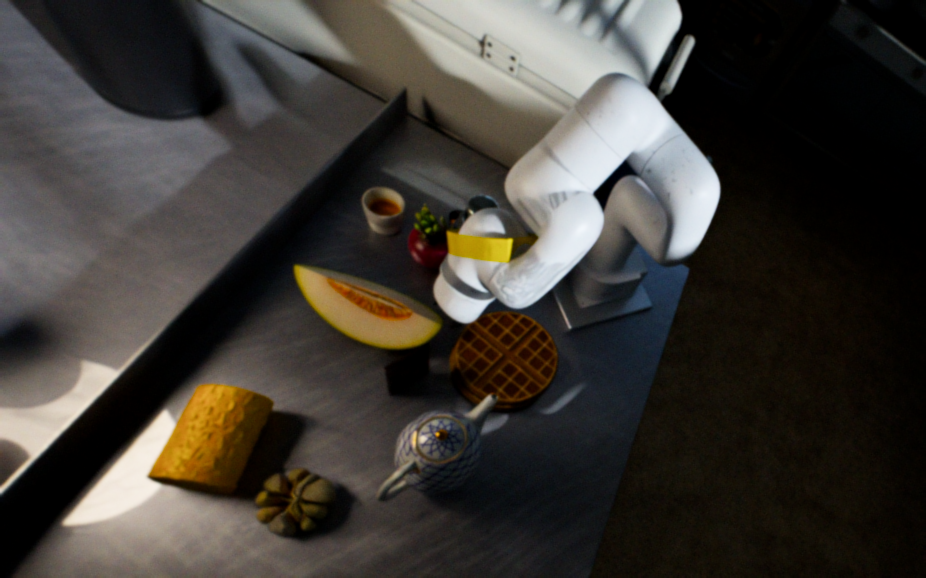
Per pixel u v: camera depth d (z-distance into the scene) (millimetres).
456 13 855
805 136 2976
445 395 834
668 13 1046
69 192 722
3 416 605
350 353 797
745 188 2819
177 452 599
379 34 915
